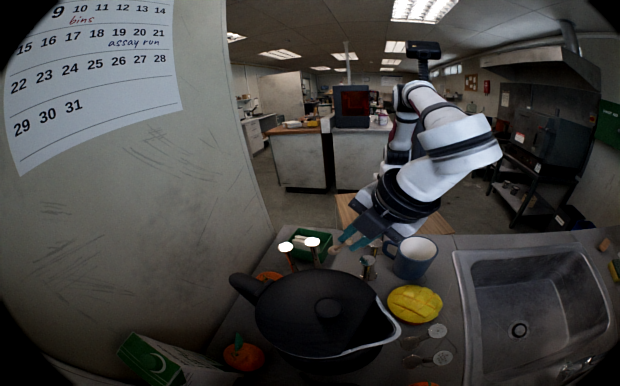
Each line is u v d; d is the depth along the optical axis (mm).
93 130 121
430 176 160
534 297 348
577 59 423
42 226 67
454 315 281
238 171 400
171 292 221
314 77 8843
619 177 481
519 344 223
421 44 412
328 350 119
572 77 727
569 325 170
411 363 188
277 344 126
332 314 138
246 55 3177
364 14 1479
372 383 175
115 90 130
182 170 262
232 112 354
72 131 96
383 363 213
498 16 807
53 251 73
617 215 481
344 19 1667
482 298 420
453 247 456
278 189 2587
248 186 439
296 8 1274
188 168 273
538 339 202
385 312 158
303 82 6906
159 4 105
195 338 232
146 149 197
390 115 8532
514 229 1488
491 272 416
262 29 1814
